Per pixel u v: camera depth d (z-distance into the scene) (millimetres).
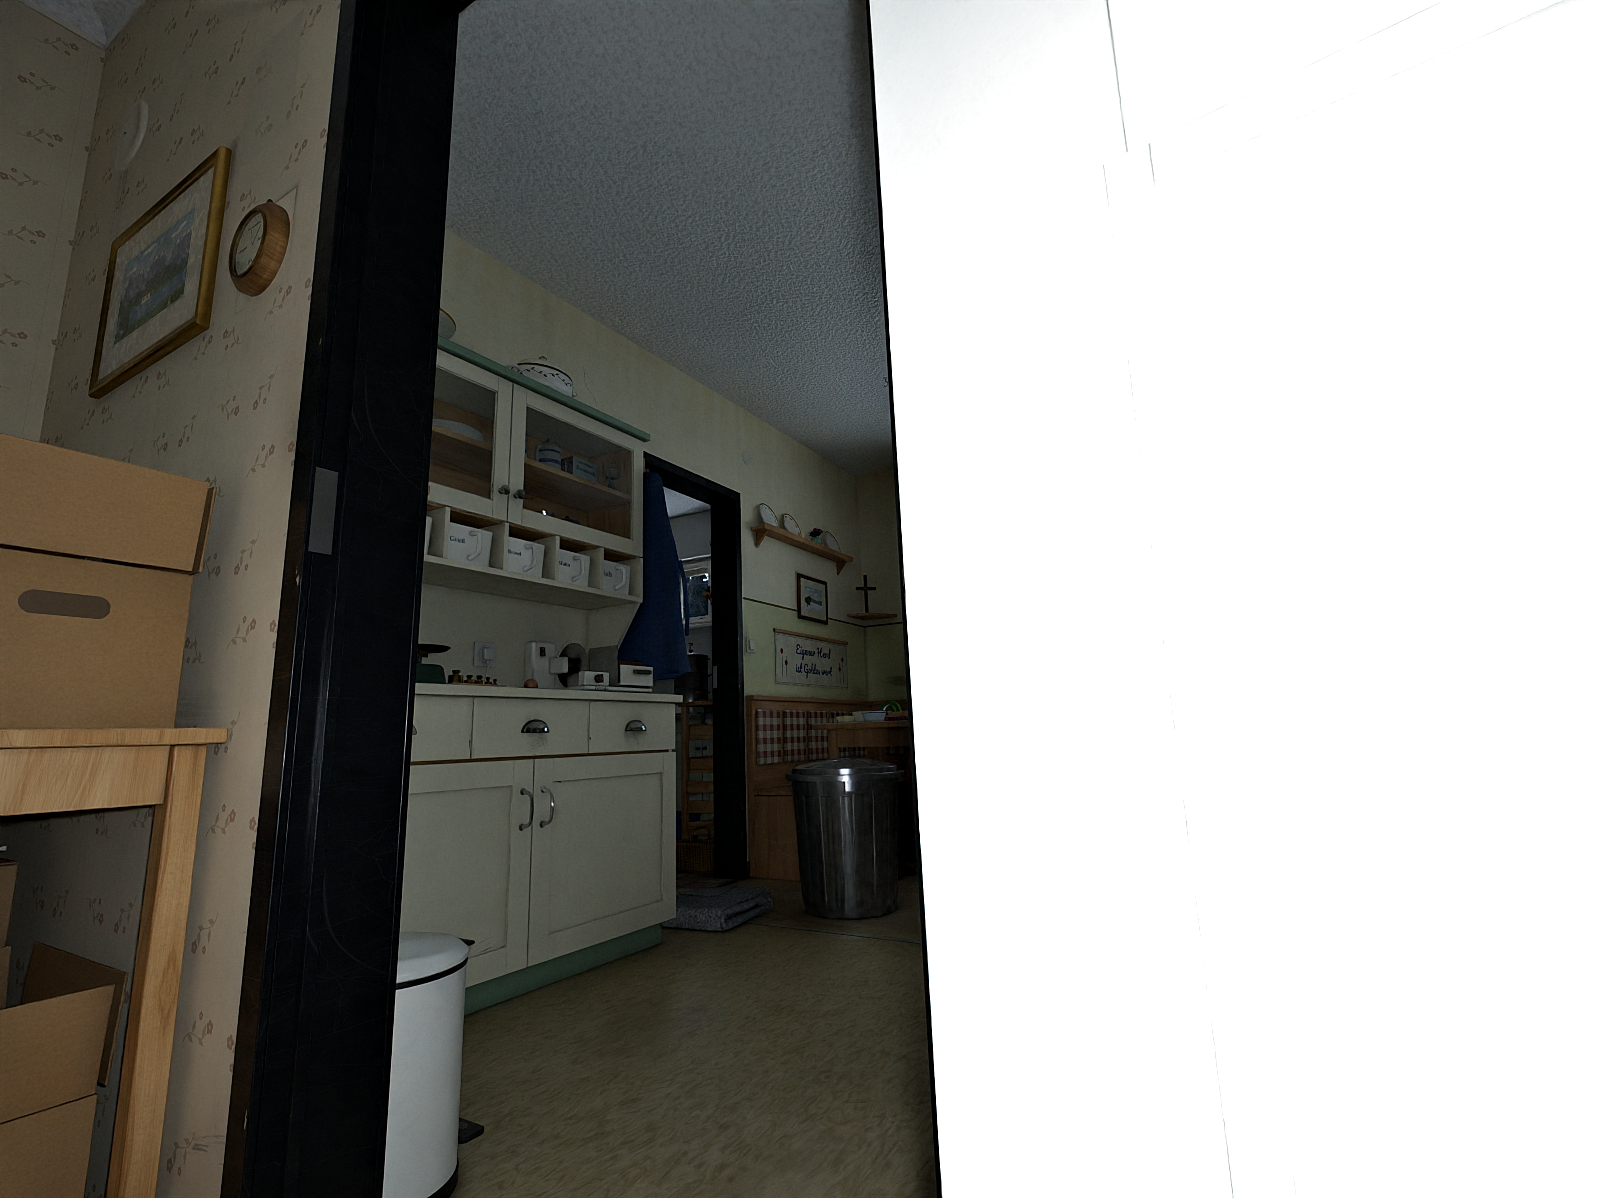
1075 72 442
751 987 2170
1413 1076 295
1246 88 381
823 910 2963
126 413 1486
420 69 1279
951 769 435
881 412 4513
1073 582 404
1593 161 296
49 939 1298
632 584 3018
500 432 2507
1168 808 361
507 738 2181
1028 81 461
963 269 473
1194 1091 340
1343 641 327
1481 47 323
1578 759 278
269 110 1338
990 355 453
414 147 1250
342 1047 985
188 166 1511
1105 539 396
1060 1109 374
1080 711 393
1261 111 371
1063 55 448
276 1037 923
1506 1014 281
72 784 943
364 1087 1002
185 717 1155
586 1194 1201
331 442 1072
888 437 4898
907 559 472
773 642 4363
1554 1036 273
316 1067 956
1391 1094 298
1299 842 327
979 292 464
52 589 964
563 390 2866
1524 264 305
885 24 541
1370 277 338
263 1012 915
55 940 1285
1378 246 337
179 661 1073
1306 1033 317
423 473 1189
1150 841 364
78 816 1312
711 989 2164
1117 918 369
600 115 2310
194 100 1551
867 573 5475
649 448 3637
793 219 2803
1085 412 412
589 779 2435
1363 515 328
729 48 2100
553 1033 1873
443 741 2010
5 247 1752
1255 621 348
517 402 2584
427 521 2272
